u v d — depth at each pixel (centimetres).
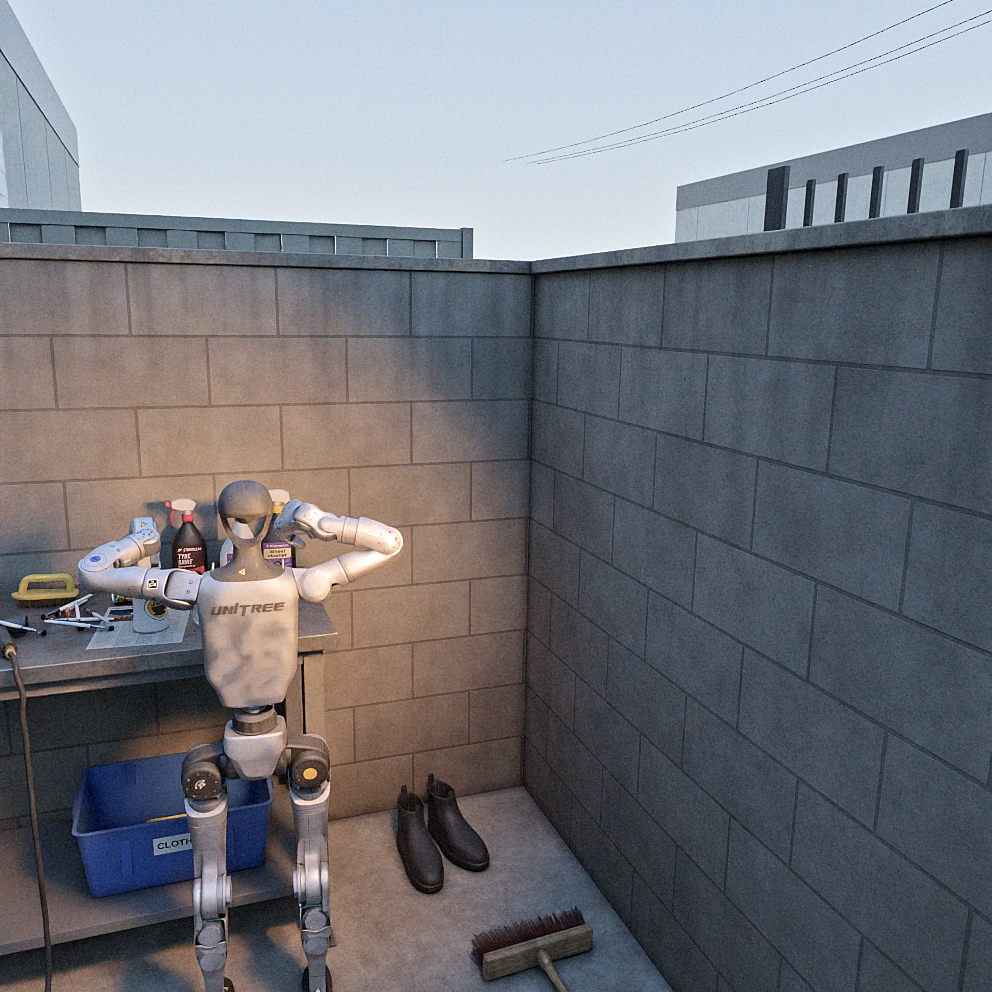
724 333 184.2
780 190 249.0
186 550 243.4
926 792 139.9
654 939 228.3
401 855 270.8
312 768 195.8
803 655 166.2
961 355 129.0
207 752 192.5
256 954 230.8
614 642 240.3
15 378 233.8
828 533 157.8
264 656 185.1
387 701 289.9
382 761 293.6
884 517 145.0
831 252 153.1
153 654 199.6
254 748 189.7
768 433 172.3
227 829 228.1
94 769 246.4
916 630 140.0
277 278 251.6
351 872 264.9
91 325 237.5
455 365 274.9
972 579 129.4
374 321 263.5
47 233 385.4
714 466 190.4
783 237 161.8
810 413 160.5
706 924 204.0
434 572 286.5
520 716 308.6
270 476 262.1
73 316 235.6
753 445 177.0
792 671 169.5
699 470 196.0
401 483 276.5
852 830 156.4
